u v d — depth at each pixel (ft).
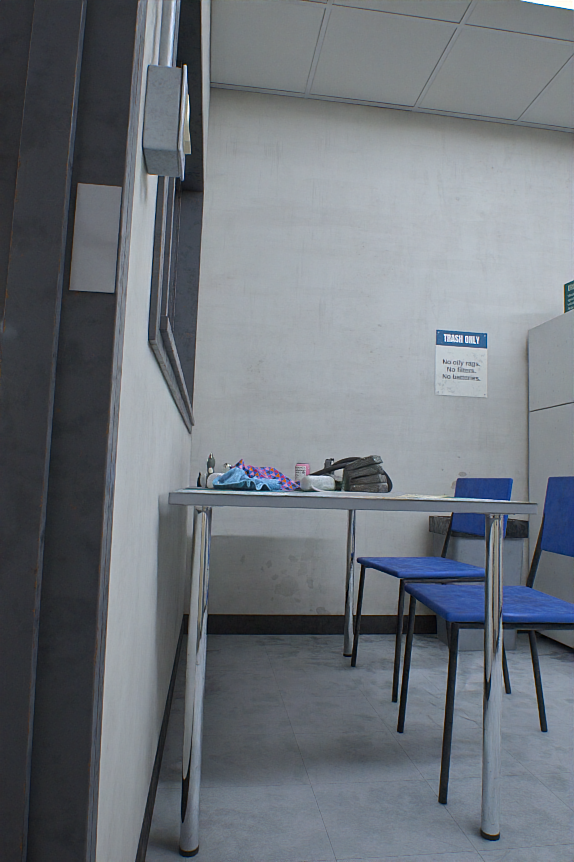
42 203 1.652
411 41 9.054
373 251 10.444
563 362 9.464
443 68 9.624
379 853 3.911
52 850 1.550
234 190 10.199
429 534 10.126
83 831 1.565
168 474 4.696
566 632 9.029
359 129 10.618
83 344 1.680
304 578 9.773
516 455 10.469
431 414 10.321
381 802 4.566
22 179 1.650
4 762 1.511
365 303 10.338
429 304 10.498
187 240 8.595
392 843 4.028
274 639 9.325
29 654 1.543
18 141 1.705
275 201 10.281
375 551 9.974
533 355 10.382
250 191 10.236
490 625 4.234
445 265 10.607
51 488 1.633
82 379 1.671
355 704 6.646
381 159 10.623
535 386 10.273
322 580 9.810
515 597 5.443
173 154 2.336
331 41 9.120
